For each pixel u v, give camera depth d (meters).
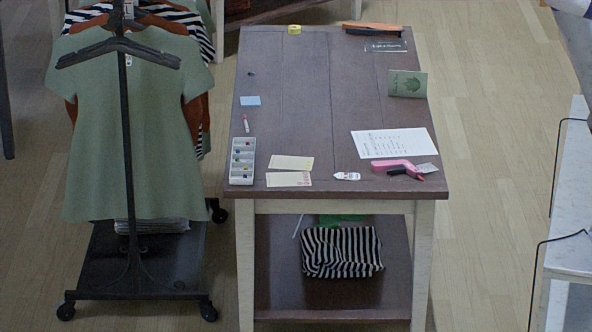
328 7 7.961
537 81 6.920
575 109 4.530
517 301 4.972
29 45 7.374
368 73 5.013
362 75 4.995
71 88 4.522
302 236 4.855
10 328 4.798
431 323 4.835
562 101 6.683
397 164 4.258
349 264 4.660
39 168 5.979
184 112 4.681
